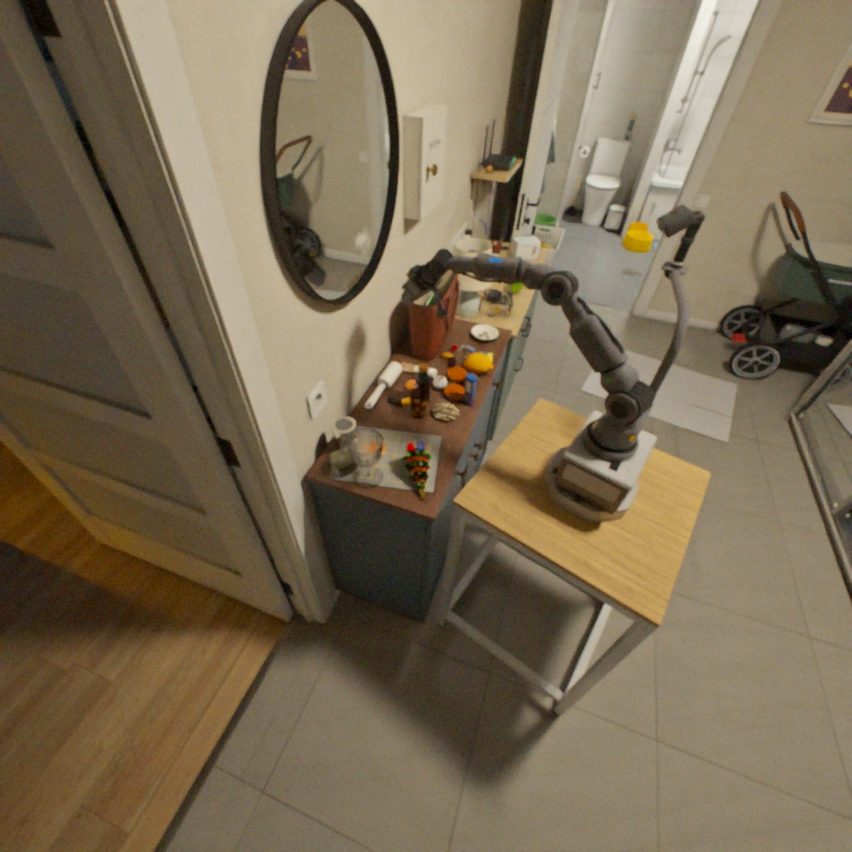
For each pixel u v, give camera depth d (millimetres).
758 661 1695
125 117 569
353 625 1756
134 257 4149
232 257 751
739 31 4006
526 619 1789
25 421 1348
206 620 1756
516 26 2130
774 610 1841
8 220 742
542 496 1171
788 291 2693
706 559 2005
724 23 4006
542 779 1420
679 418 2684
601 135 4865
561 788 1405
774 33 2345
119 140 581
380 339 1533
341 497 1246
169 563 1806
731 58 4134
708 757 1473
